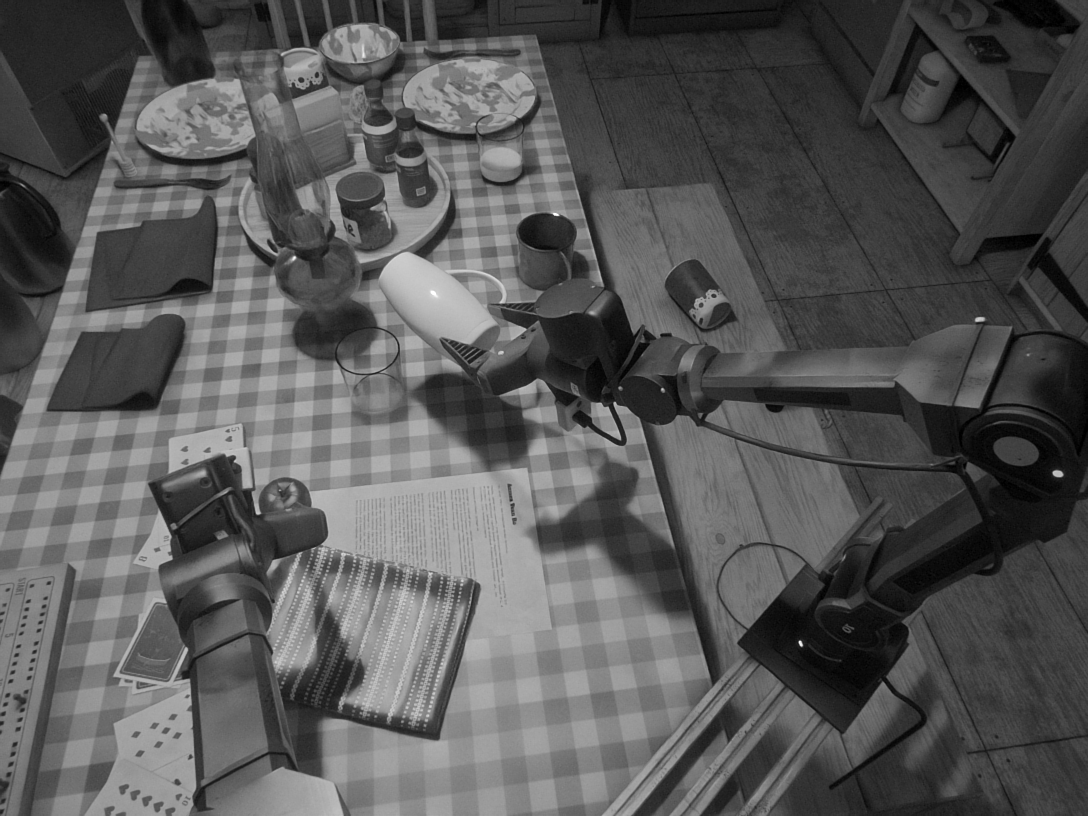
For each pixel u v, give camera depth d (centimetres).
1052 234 204.8
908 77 267.9
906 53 260.5
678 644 83.2
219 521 56.1
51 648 80.2
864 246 235.9
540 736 77.4
